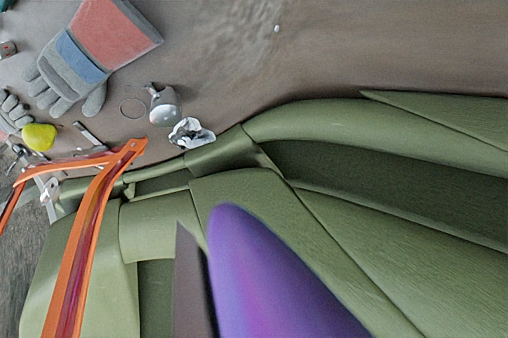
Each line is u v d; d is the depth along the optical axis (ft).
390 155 0.483
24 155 1.012
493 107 0.446
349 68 0.493
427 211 0.444
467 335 0.348
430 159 0.426
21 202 3.803
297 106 0.499
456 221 0.438
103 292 0.565
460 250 0.367
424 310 0.355
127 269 0.553
